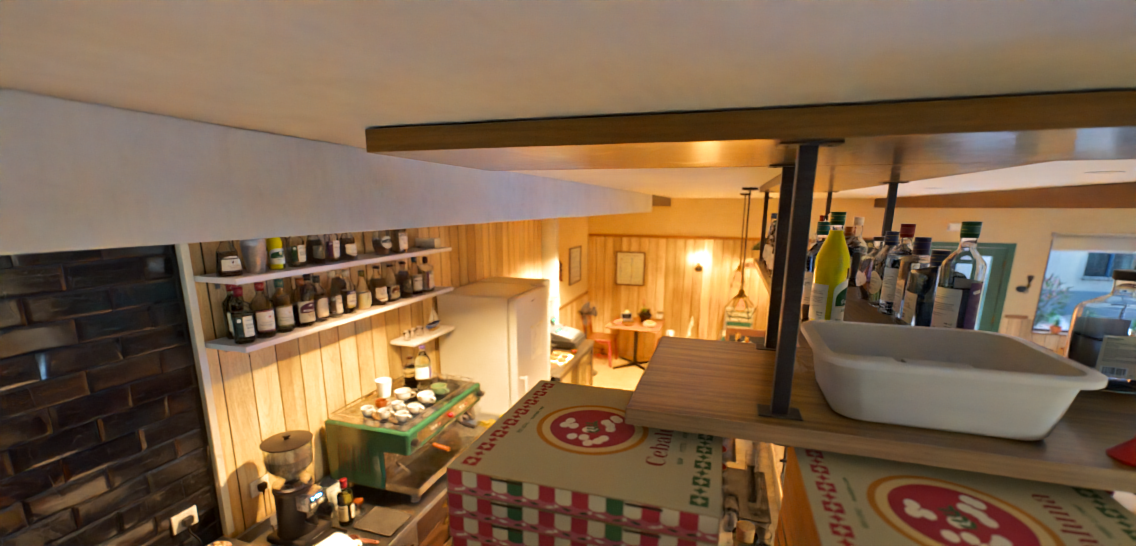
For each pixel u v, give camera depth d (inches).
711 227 251.94
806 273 46.29
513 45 13.88
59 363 57.22
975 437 23.70
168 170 25.65
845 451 23.99
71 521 59.48
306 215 34.21
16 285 53.34
